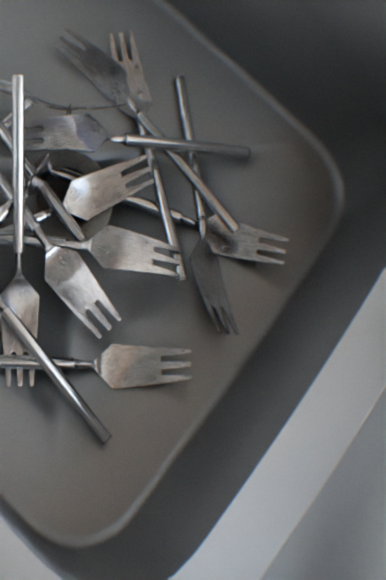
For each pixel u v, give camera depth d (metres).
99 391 0.454
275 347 0.413
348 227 0.447
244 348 0.461
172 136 0.496
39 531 0.432
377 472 0.296
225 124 0.499
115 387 0.453
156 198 0.471
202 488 0.346
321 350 0.324
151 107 0.502
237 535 0.288
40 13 0.520
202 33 0.512
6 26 0.517
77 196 0.477
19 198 0.442
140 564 0.332
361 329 0.309
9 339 0.459
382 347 0.307
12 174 0.489
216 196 0.486
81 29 0.517
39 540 0.410
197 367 0.458
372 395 0.302
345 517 0.291
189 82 0.507
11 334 0.459
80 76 0.507
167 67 0.510
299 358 0.350
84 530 0.433
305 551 0.288
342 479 0.295
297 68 0.463
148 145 0.462
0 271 0.472
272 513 0.290
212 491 0.327
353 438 0.300
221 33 0.498
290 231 0.480
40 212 0.470
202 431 0.434
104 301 0.432
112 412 0.451
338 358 0.306
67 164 0.490
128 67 0.505
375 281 0.316
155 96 0.504
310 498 0.291
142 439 0.447
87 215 0.478
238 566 0.285
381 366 0.305
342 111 0.456
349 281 0.359
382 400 0.304
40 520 0.435
